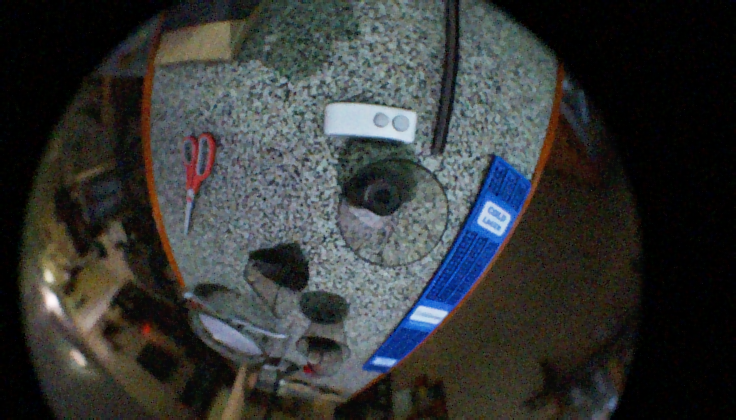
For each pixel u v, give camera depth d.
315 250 0.264
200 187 0.217
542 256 0.543
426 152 0.156
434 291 0.270
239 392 0.513
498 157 0.124
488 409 0.608
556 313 0.405
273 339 0.399
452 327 1.278
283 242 0.263
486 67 0.061
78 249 1.506
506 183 0.141
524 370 0.497
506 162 0.123
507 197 0.149
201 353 2.557
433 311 0.293
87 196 0.501
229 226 0.257
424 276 0.262
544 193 0.499
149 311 2.508
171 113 0.133
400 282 0.276
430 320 0.309
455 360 1.101
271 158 0.187
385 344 0.378
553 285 0.452
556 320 0.396
